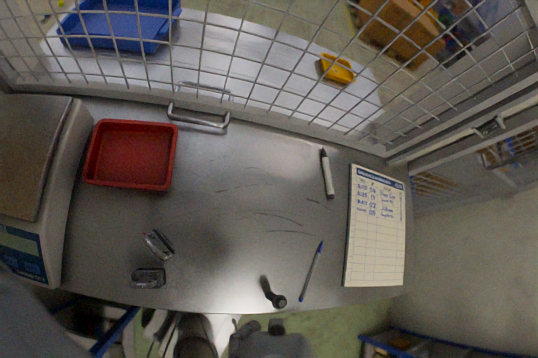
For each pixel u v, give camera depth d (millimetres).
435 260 1322
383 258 488
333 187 481
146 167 364
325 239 458
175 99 386
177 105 406
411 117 482
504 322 697
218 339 998
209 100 409
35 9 1035
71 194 291
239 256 388
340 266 454
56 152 241
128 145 360
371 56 2475
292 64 563
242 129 456
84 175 291
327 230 465
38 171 211
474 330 862
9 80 234
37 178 208
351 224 478
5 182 181
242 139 450
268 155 461
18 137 202
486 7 3562
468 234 1109
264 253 405
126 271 310
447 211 1306
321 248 441
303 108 530
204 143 419
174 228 360
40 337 51
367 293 461
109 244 310
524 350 506
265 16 1974
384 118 580
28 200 196
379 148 545
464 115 338
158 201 362
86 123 307
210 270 363
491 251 922
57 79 297
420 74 2989
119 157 349
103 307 825
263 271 396
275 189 447
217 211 395
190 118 395
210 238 379
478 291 934
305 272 423
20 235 194
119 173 343
